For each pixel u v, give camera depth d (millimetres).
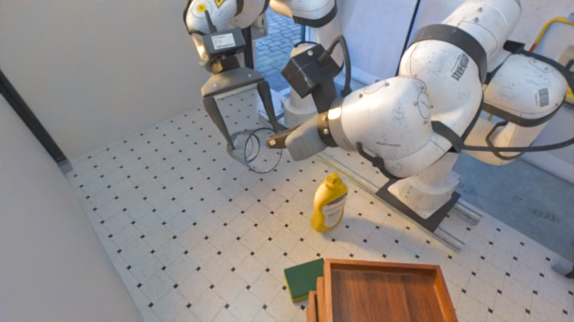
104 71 875
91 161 931
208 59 505
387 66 2566
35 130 802
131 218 777
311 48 370
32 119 784
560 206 1774
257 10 597
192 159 948
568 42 1630
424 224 740
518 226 1662
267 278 666
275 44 3494
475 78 343
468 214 779
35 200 395
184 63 1045
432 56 328
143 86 982
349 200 837
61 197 596
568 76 384
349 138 349
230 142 531
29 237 288
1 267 203
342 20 2694
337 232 759
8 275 205
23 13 689
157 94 1033
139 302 622
